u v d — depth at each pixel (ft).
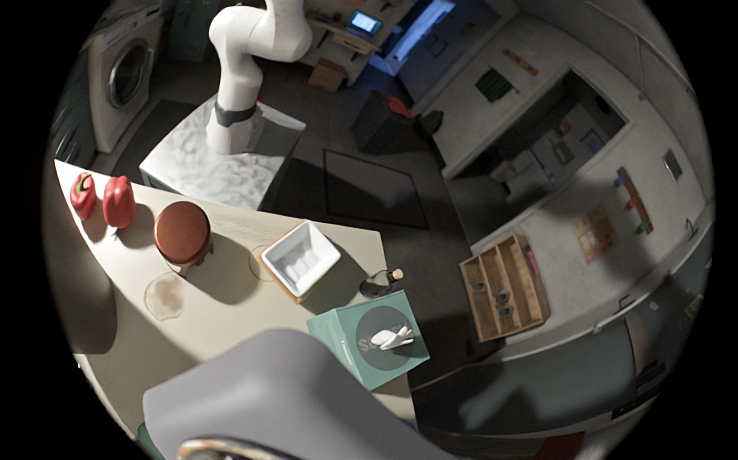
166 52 3.506
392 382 1.111
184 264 0.708
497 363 3.465
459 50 8.531
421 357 0.883
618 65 2.343
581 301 3.532
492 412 1.419
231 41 0.973
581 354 1.579
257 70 1.367
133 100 2.203
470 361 4.425
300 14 1.022
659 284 1.074
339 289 1.316
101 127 1.347
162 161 1.263
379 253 1.640
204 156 1.567
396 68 15.116
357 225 4.935
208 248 0.842
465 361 4.355
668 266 1.123
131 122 2.476
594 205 3.731
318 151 5.498
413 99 11.047
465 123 7.950
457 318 5.011
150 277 0.665
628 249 2.660
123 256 0.577
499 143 12.653
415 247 5.561
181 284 0.779
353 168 5.846
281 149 2.133
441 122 9.080
